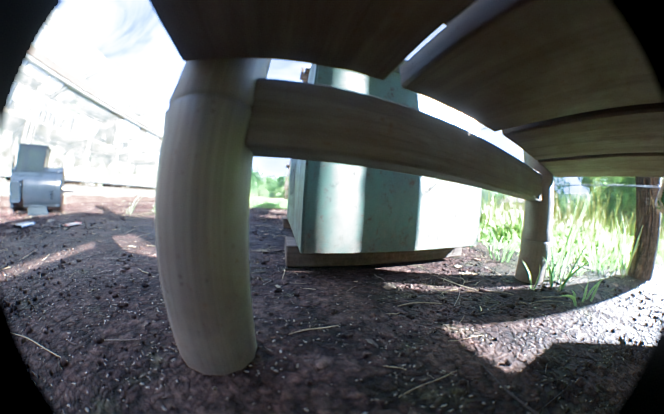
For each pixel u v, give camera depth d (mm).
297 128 111
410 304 216
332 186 299
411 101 332
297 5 50
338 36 70
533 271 227
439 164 142
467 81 86
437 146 141
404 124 131
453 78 88
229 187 97
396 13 51
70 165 780
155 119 2890
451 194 369
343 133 119
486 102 101
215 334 88
